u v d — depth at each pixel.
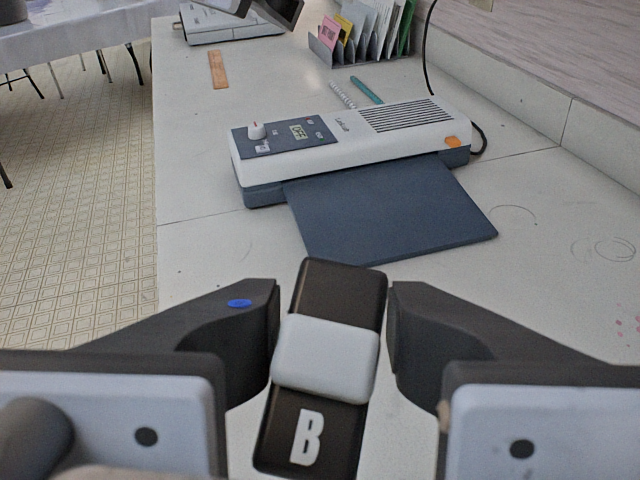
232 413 0.443
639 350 0.470
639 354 0.466
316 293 0.121
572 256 0.584
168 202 0.740
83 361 0.063
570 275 0.558
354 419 0.110
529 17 0.834
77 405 0.057
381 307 0.121
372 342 0.108
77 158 2.939
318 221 0.636
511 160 0.776
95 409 0.057
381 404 0.441
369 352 0.107
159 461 0.058
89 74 4.239
